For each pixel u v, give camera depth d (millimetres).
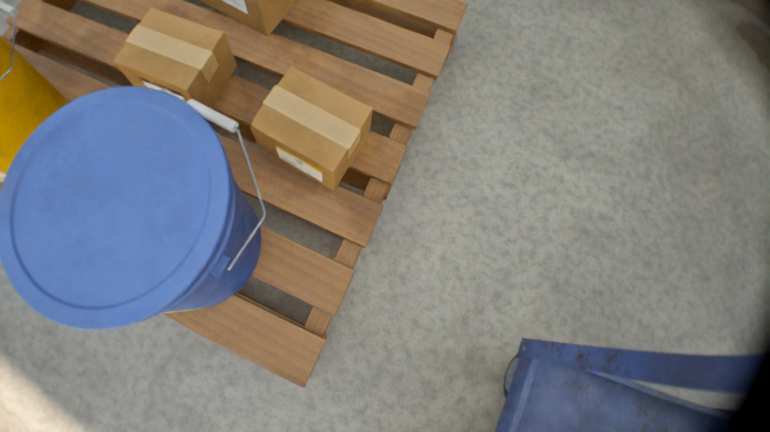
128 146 526
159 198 502
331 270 834
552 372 745
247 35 1027
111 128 535
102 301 461
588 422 711
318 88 826
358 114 806
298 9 1052
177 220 493
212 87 920
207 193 503
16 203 502
